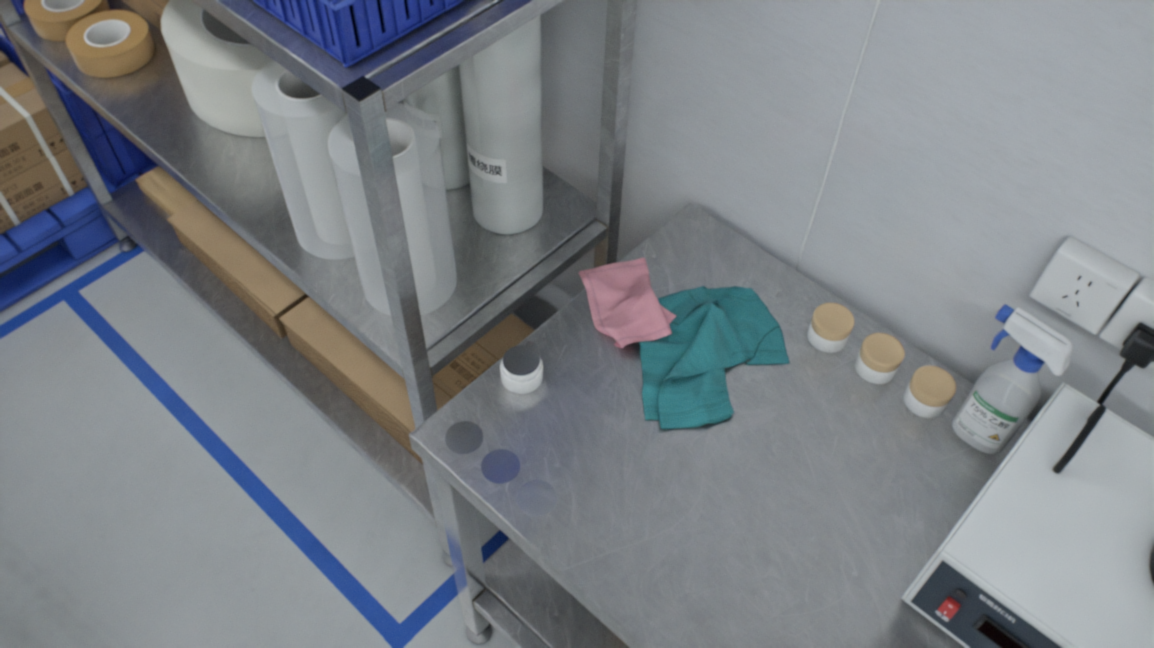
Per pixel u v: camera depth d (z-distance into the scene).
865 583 1.166
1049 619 0.989
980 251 1.233
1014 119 1.090
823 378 1.350
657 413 1.307
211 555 1.964
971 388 1.343
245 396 2.201
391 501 2.045
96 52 1.805
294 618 1.887
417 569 1.953
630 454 1.270
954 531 1.047
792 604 1.149
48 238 2.320
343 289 1.524
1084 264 1.098
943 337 1.368
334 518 2.019
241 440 2.130
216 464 2.092
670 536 1.200
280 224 1.608
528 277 1.550
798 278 1.462
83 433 2.134
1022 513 1.062
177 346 2.283
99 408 2.175
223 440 2.129
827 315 1.362
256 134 1.732
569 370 1.351
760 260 1.483
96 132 2.276
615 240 1.668
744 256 1.487
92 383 2.216
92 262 2.439
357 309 1.500
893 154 1.240
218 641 1.857
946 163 1.190
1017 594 1.005
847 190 1.332
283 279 2.081
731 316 1.412
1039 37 1.015
